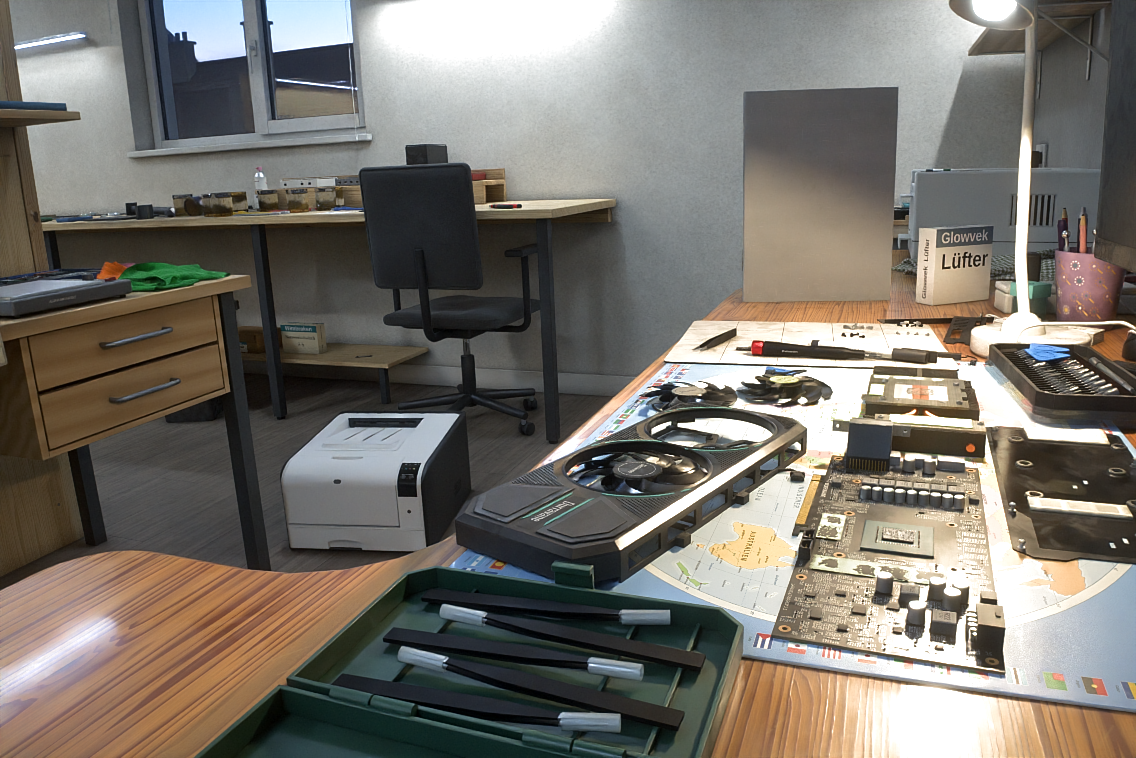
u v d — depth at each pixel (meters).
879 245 1.223
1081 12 1.887
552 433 2.923
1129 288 1.063
